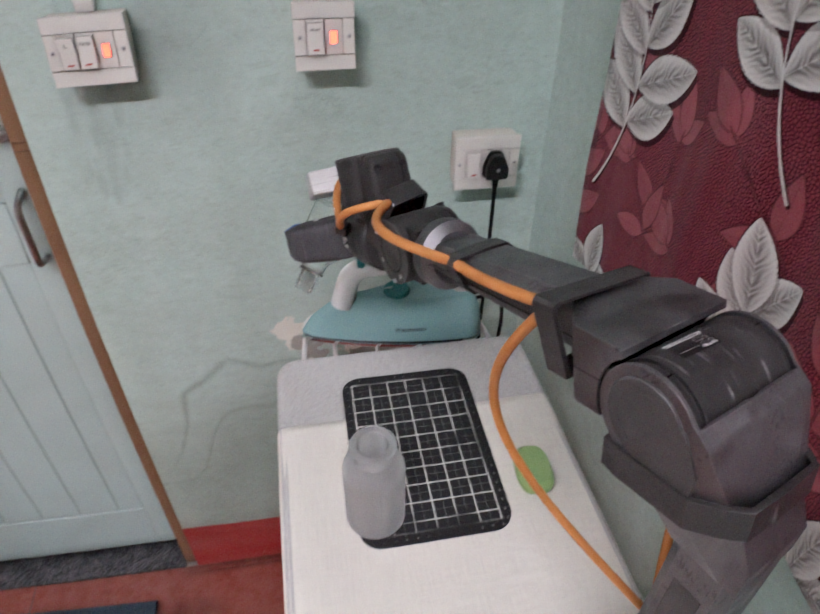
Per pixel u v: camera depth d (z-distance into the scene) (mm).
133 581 1502
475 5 834
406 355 921
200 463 1303
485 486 736
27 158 846
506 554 668
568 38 856
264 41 808
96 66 735
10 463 1304
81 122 821
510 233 1091
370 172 513
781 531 277
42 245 1002
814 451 352
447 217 473
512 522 700
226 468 1330
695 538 277
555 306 309
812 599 355
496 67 896
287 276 1052
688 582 306
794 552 375
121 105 820
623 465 296
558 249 984
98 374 1196
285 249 1018
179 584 1503
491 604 622
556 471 757
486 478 745
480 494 726
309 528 687
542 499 488
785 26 330
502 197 1041
